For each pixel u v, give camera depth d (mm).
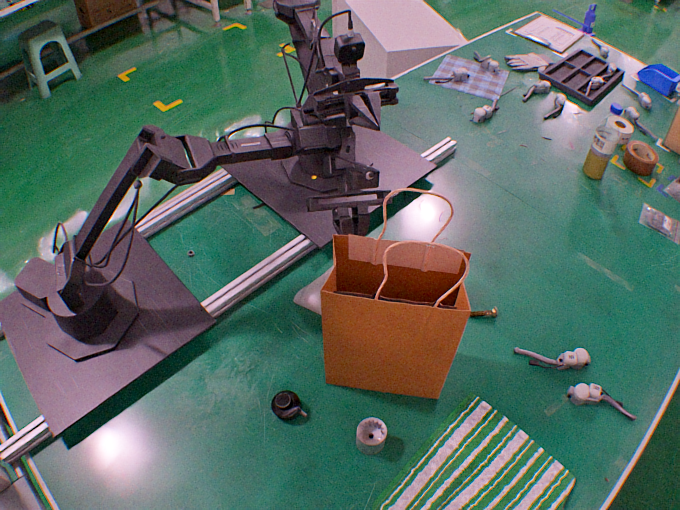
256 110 2827
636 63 1727
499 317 970
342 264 789
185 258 1077
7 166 2604
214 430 828
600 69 1611
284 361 917
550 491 723
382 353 766
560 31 1853
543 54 1702
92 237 791
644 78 1614
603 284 1015
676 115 1263
